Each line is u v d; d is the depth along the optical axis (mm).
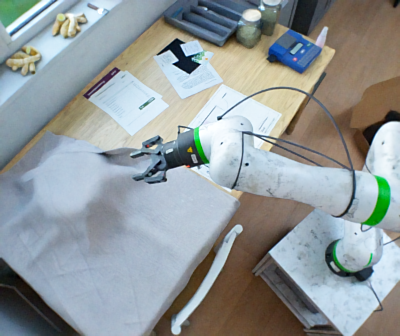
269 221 1918
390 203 695
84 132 1329
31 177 1154
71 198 1087
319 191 704
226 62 1486
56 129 1338
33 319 1375
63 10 1322
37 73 1187
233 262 1816
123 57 1512
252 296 1733
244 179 694
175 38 1562
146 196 1198
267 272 1645
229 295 1738
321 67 1469
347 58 2493
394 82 1843
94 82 1447
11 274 1723
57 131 1334
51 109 1398
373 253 1036
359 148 2128
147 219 1158
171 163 870
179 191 1206
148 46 1541
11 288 1535
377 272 1247
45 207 1079
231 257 1829
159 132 1322
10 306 1310
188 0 1688
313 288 1228
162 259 1096
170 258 1094
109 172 1150
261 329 1657
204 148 817
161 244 1107
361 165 2072
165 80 1443
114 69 1479
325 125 2212
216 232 1137
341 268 1195
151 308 1024
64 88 1400
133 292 1049
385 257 1272
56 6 1282
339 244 1177
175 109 1371
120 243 1115
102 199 1105
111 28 1448
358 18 2712
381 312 1672
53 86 1338
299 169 710
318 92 2340
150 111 1367
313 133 2184
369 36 2610
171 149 860
